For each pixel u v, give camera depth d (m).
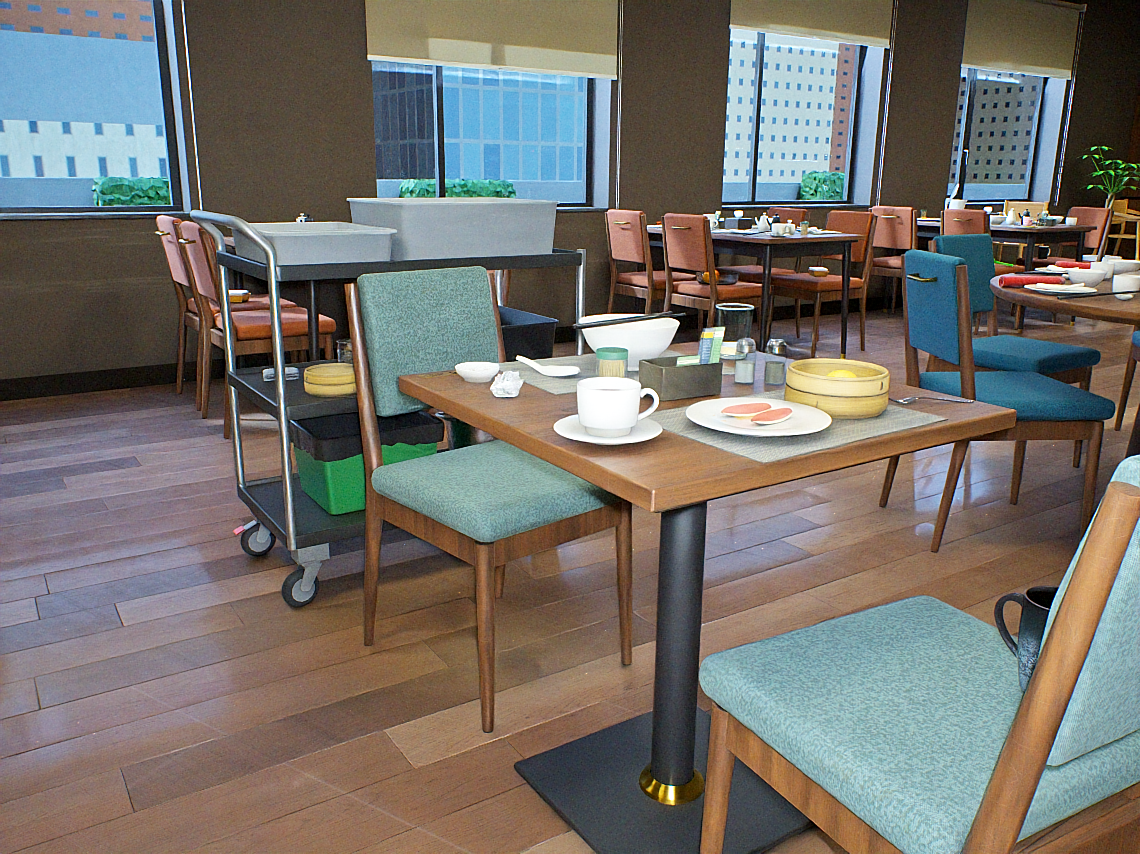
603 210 6.094
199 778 1.718
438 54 5.234
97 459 3.582
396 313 2.045
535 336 2.621
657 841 1.539
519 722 1.906
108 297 4.598
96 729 1.864
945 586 2.565
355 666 2.112
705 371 1.453
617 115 6.005
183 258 4.148
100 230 4.513
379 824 1.603
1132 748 1.060
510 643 2.225
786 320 7.226
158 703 1.957
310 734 1.856
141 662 2.118
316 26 4.856
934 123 7.746
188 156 4.656
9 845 1.543
